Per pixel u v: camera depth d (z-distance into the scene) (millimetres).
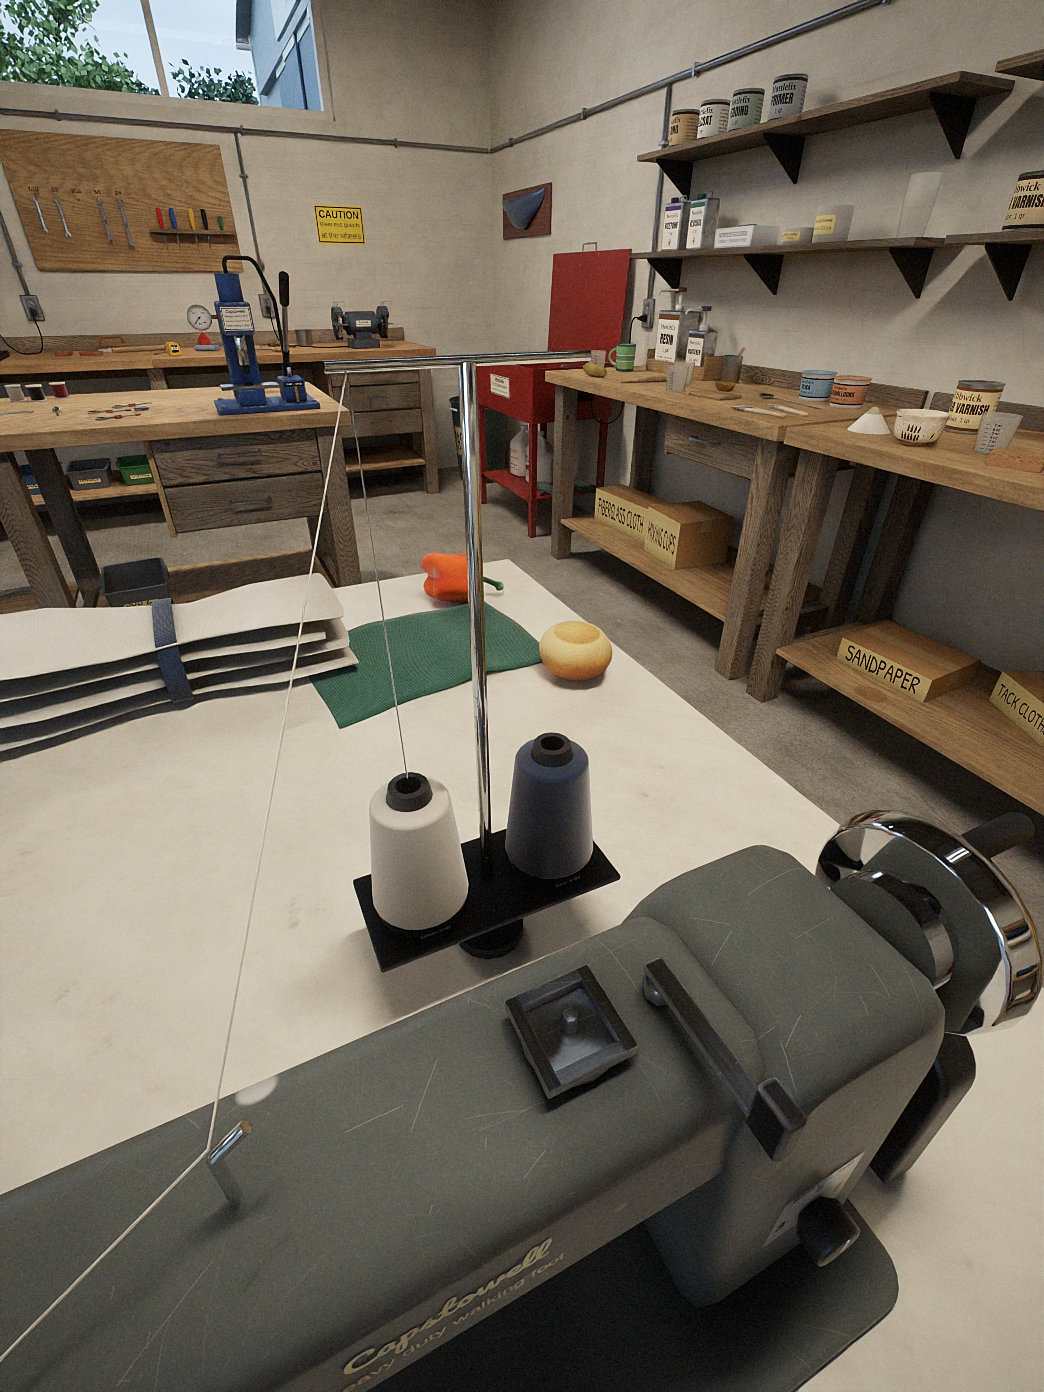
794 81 2093
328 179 3930
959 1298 355
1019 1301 354
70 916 567
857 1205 391
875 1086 246
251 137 3690
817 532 1961
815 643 2181
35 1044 472
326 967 526
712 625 2781
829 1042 226
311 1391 177
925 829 300
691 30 2577
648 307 3153
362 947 542
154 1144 202
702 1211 281
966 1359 335
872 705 1863
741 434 2079
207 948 541
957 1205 391
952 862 285
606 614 2871
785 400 2235
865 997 238
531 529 3695
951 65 1812
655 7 2715
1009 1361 335
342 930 556
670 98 2755
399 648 974
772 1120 183
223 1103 213
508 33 3730
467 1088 213
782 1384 321
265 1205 187
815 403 2218
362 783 718
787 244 2159
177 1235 181
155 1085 449
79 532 2484
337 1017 490
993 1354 337
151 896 586
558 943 545
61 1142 419
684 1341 334
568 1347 332
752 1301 347
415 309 4480
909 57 1902
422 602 1123
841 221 2066
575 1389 319
